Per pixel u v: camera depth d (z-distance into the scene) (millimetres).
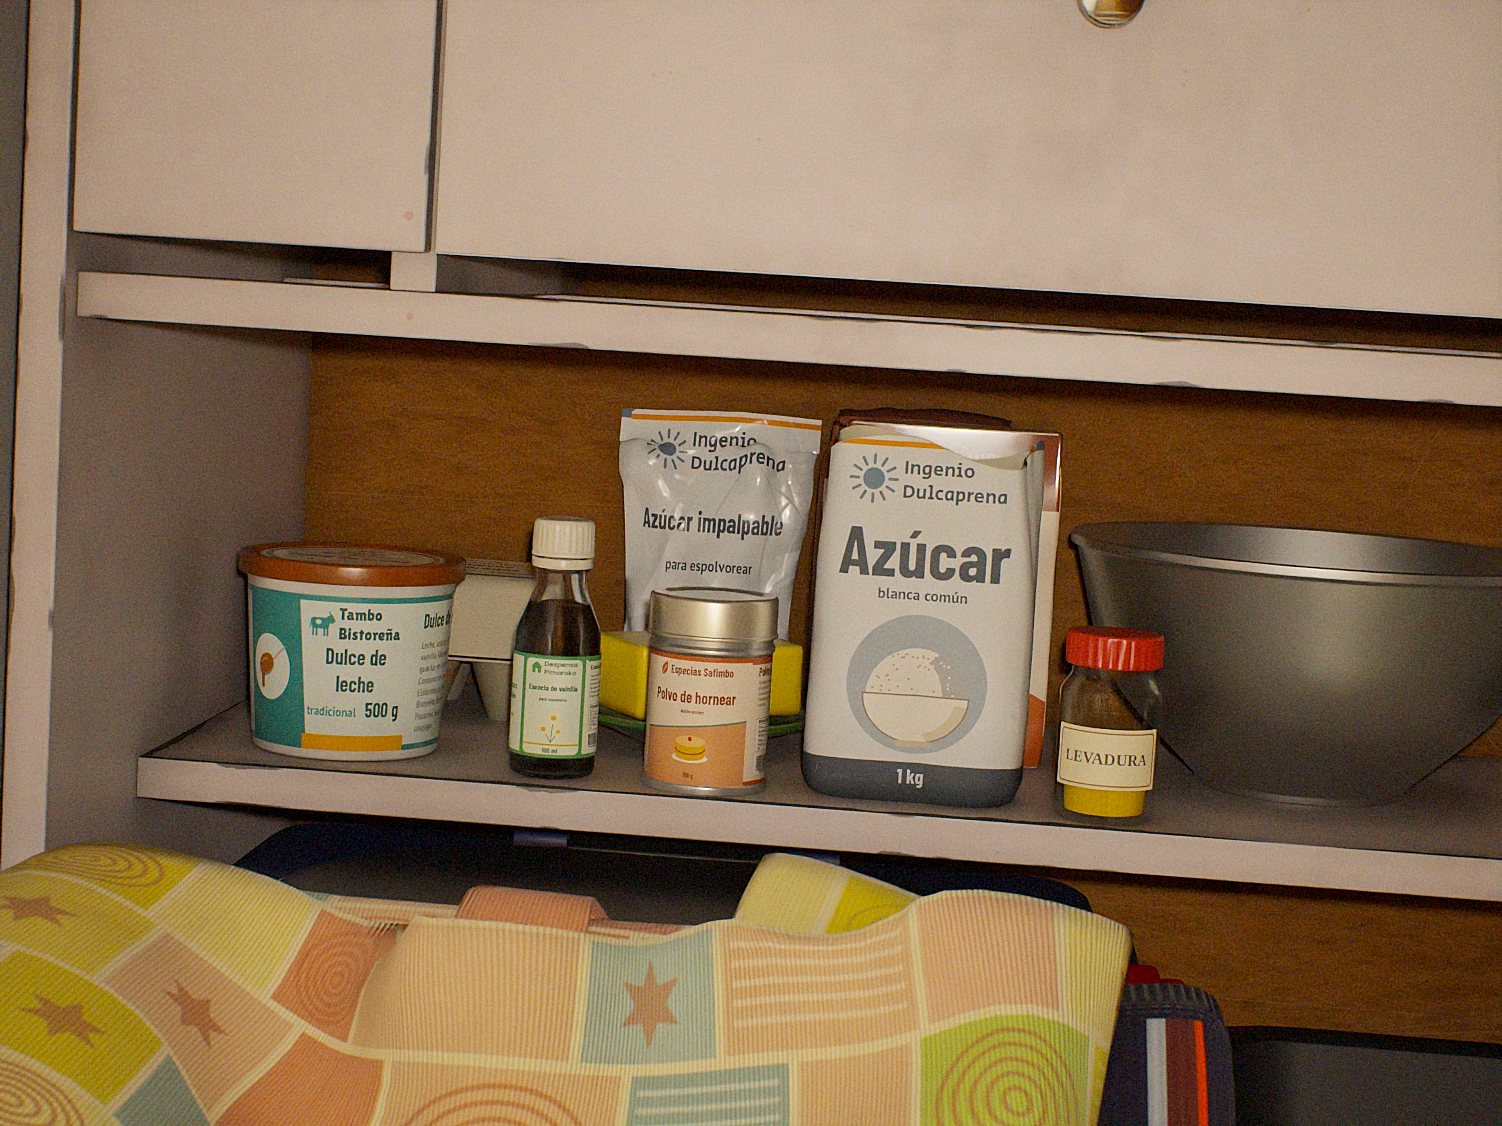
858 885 944
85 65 1062
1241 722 1234
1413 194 1026
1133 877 1464
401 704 1232
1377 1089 1293
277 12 1054
